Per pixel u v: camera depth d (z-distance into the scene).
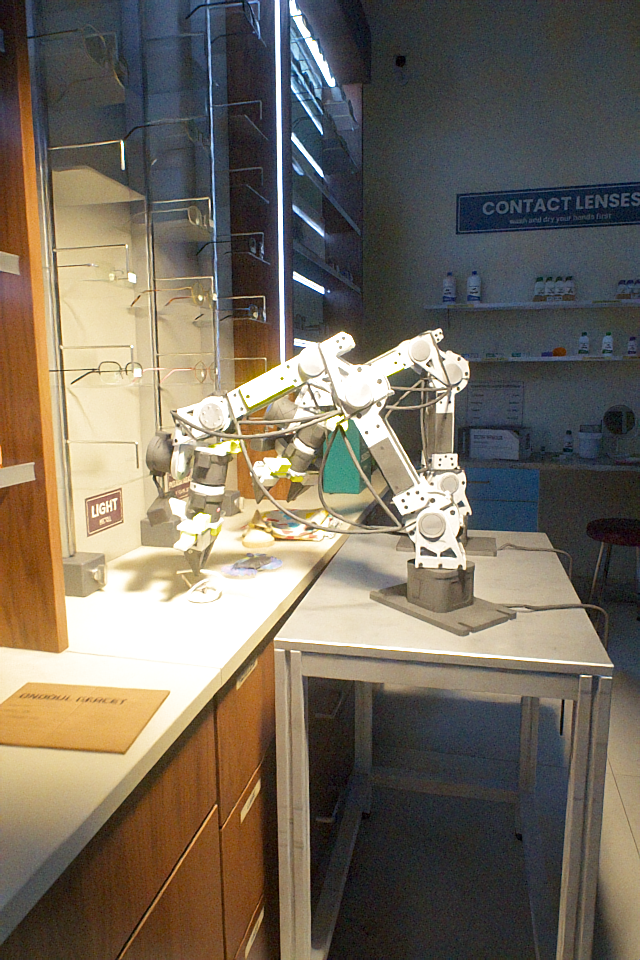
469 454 3.112
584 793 0.857
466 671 0.868
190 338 1.624
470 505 2.992
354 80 2.729
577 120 3.067
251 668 0.953
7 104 0.757
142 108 1.296
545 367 3.271
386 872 1.525
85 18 1.160
